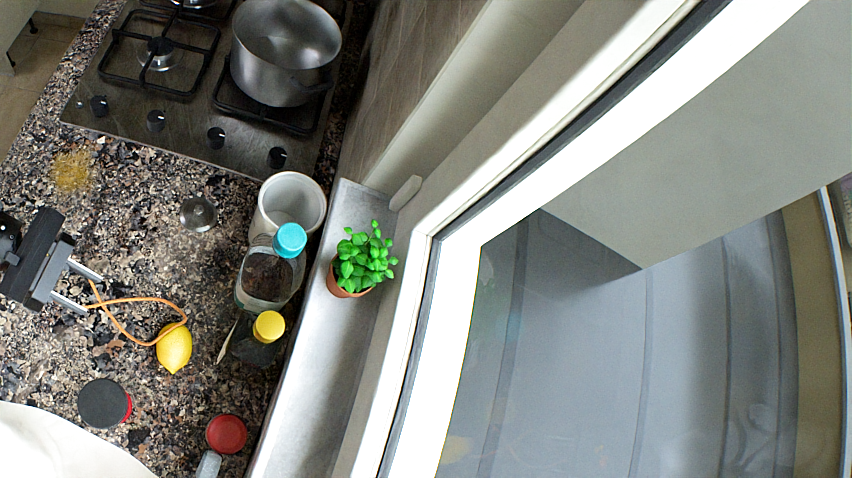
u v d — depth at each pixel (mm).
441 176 424
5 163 862
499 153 312
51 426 746
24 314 792
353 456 434
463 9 320
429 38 415
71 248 647
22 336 784
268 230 695
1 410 747
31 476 668
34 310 640
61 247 641
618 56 177
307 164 835
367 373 481
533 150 289
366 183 589
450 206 408
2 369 772
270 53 844
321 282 563
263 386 753
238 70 788
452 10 350
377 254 446
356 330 548
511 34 287
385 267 469
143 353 771
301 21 793
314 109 864
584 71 203
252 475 516
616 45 172
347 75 891
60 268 641
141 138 856
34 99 1958
